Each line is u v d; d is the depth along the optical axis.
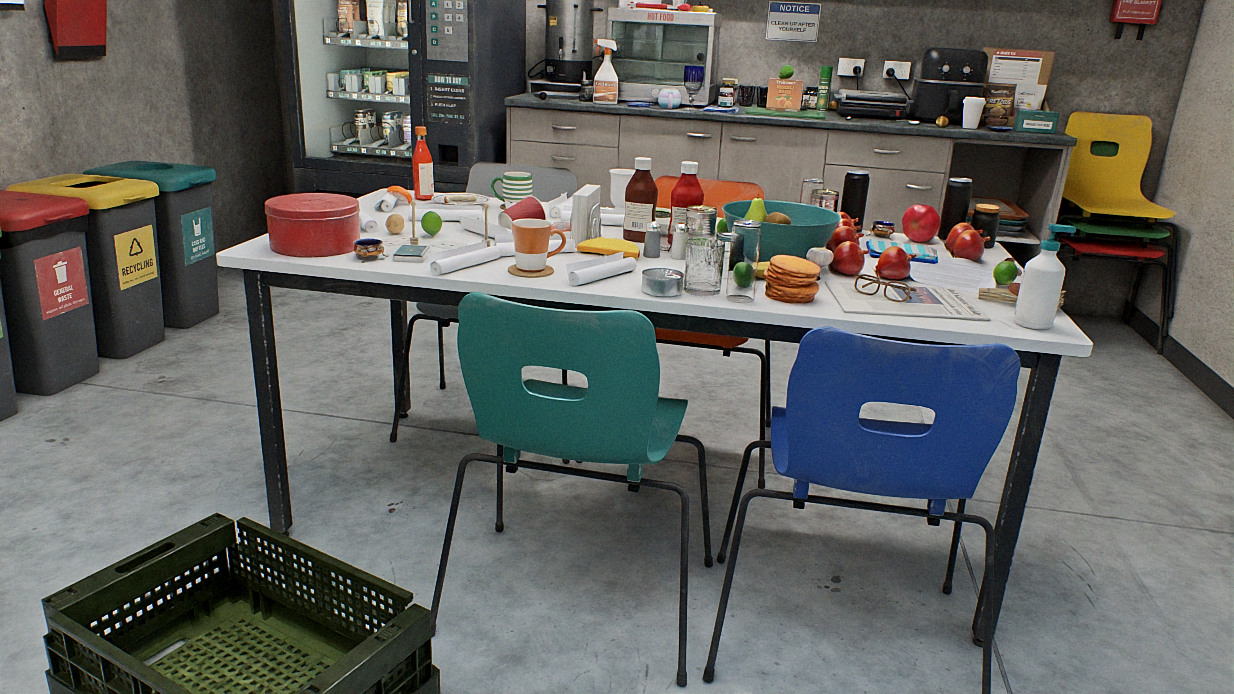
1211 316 3.444
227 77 4.254
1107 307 4.303
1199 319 3.536
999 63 3.931
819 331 1.446
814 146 3.737
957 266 2.127
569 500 2.427
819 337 1.450
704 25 3.769
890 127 3.637
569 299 1.780
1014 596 2.114
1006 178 4.143
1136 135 3.979
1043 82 3.926
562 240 1.881
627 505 2.418
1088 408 3.228
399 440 2.709
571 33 4.017
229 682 1.716
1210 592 2.171
